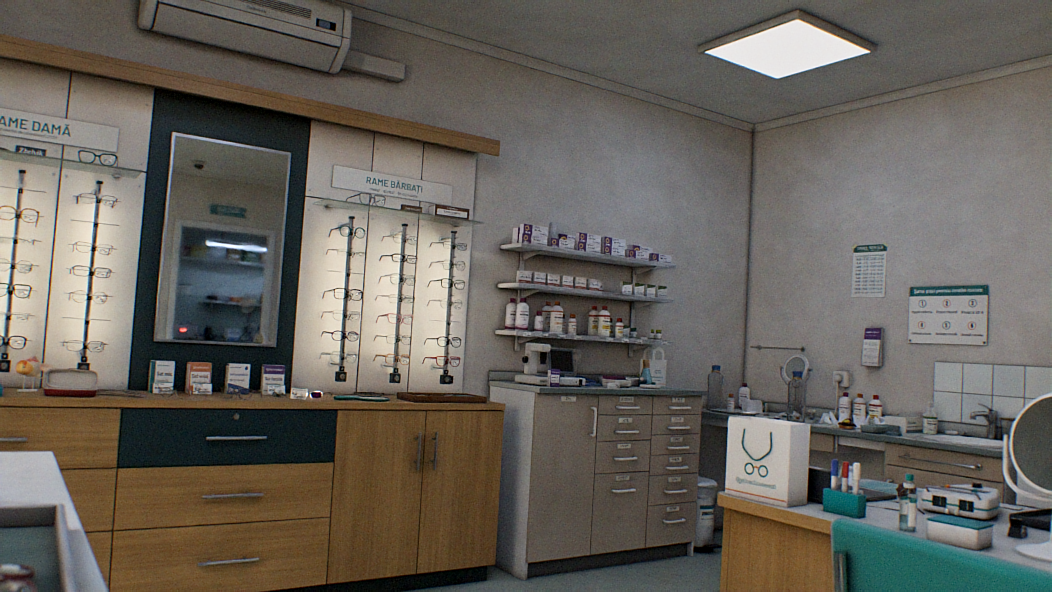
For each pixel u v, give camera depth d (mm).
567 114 4426
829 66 4108
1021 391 3753
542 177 4324
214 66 3377
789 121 5037
